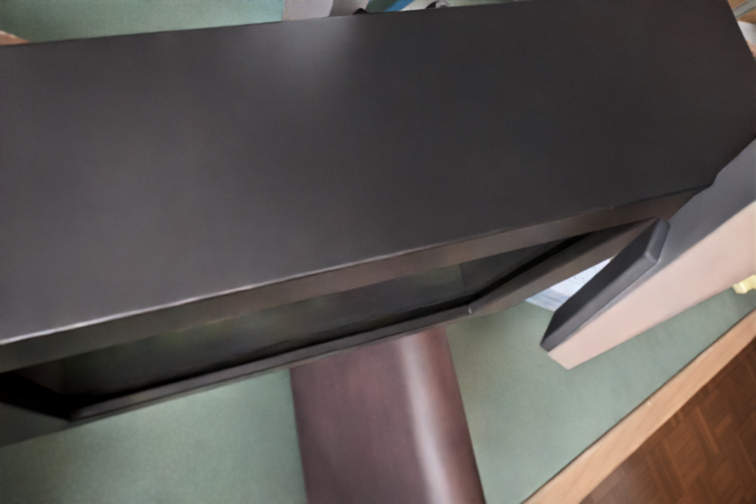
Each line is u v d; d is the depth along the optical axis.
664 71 0.102
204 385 0.159
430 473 0.274
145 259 0.071
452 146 0.087
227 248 0.074
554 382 0.487
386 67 0.089
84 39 0.079
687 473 1.846
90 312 0.068
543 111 0.093
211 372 0.161
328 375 0.317
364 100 0.086
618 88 0.098
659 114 0.099
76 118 0.075
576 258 0.133
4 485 0.255
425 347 0.294
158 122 0.077
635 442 0.518
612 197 0.090
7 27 0.335
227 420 0.321
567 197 0.088
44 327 0.066
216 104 0.080
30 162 0.072
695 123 0.100
